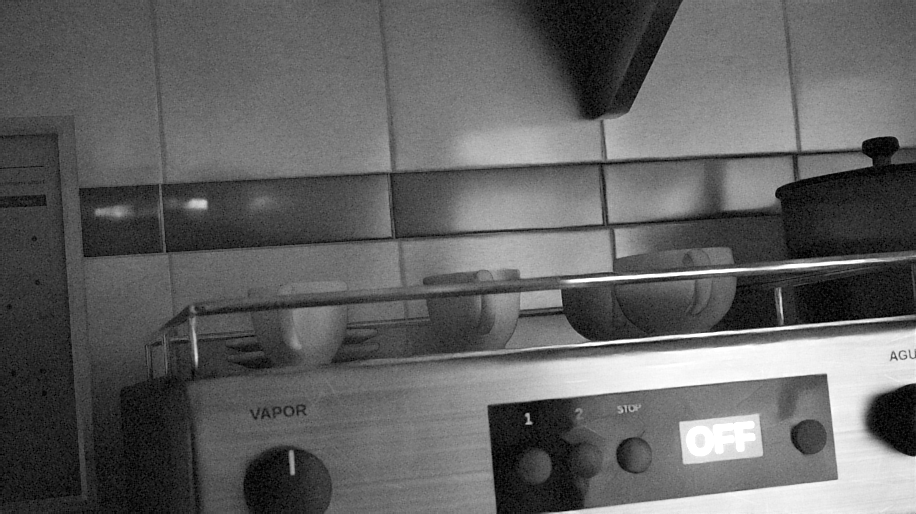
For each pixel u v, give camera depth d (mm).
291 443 786
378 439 799
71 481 1223
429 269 1328
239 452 779
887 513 876
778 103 1438
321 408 793
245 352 1097
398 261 1322
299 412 789
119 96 1270
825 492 867
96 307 1248
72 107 1259
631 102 1344
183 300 1268
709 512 846
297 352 887
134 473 1066
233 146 1292
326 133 1315
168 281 1266
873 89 1467
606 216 1379
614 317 1093
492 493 813
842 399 876
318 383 794
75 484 1224
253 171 1294
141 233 1264
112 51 1272
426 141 1339
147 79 1278
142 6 1283
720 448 849
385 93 1334
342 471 792
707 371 854
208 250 1278
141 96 1275
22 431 1217
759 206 1422
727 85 1425
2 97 1244
